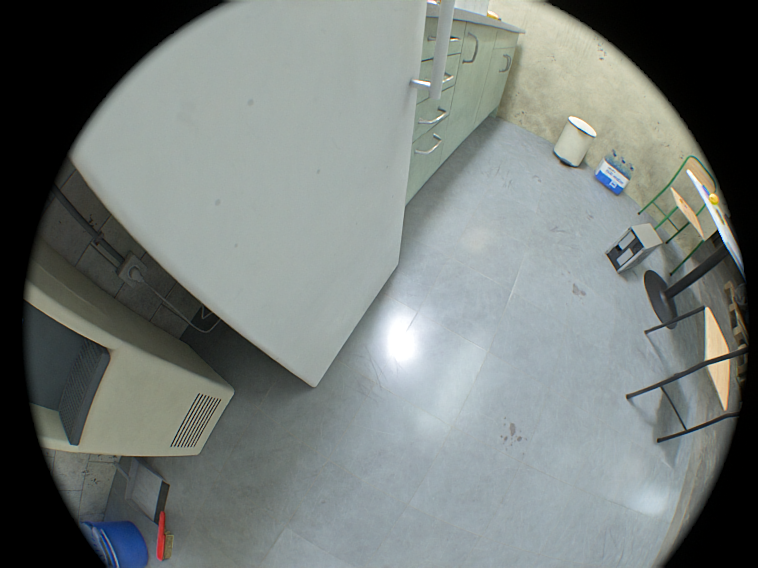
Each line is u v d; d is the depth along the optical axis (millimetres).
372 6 155
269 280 358
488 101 1201
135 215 132
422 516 727
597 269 1108
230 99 143
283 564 636
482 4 372
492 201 1222
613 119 1041
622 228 1271
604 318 1004
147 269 597
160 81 77
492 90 1135
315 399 858
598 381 894
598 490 725
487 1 354
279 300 409
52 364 220
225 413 823
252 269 312
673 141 744
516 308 1000
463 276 1043
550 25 676
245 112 167
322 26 145
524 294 1026
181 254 199
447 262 1065
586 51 700
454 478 775
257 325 384
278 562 637
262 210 272
